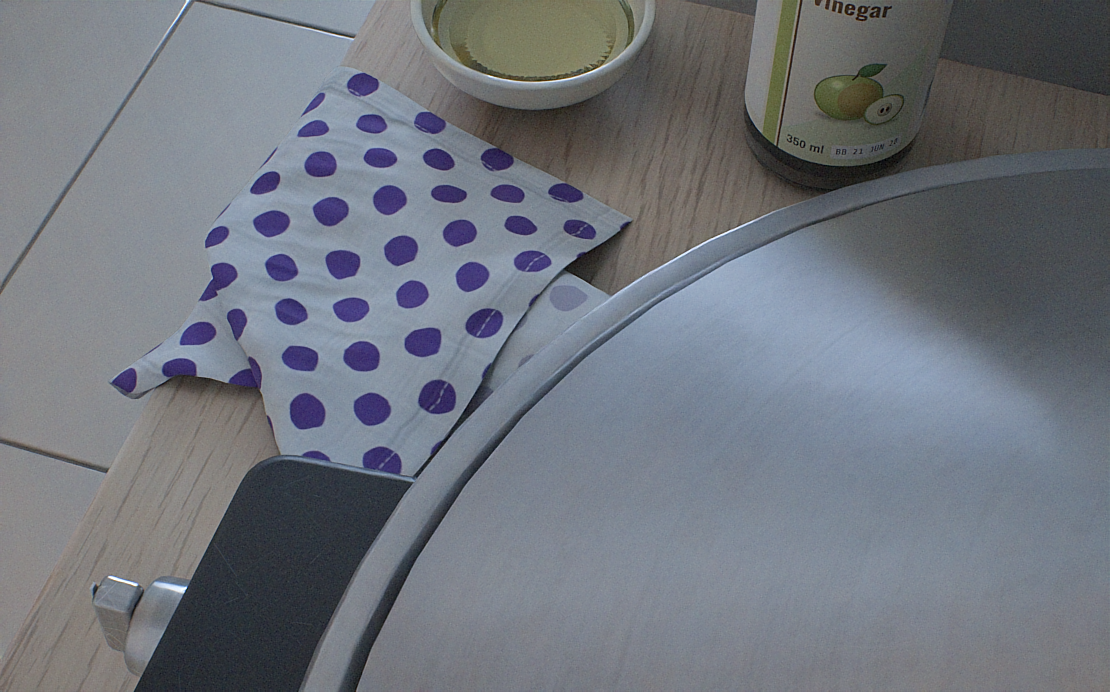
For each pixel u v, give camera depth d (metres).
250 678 0.409
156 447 0.544
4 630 1.152
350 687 0.394
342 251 0.584
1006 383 0.341
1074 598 0.288
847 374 0.372
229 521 0.434
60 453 1.234
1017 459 0.318
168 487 0.536
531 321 0.555
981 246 0.413
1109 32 0.666
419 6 0.621
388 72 0.644
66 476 1.224
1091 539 0.294
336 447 0.530
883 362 0.370
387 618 0.394
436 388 0.546
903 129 0.592
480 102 0.636
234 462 0.542
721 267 0.455
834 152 0.591
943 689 0.292
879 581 0.315
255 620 0.418
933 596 0.305
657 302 0.458
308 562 0.427
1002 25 0.679
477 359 0.549
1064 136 0.632
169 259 1.341
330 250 0.584
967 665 0.292
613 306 0.455
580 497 0.385
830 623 0.315
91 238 1.352
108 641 0.452
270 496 0.438
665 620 0.340
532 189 0.606
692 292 0.446
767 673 0.316
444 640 0.376
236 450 0.544
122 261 1.339
